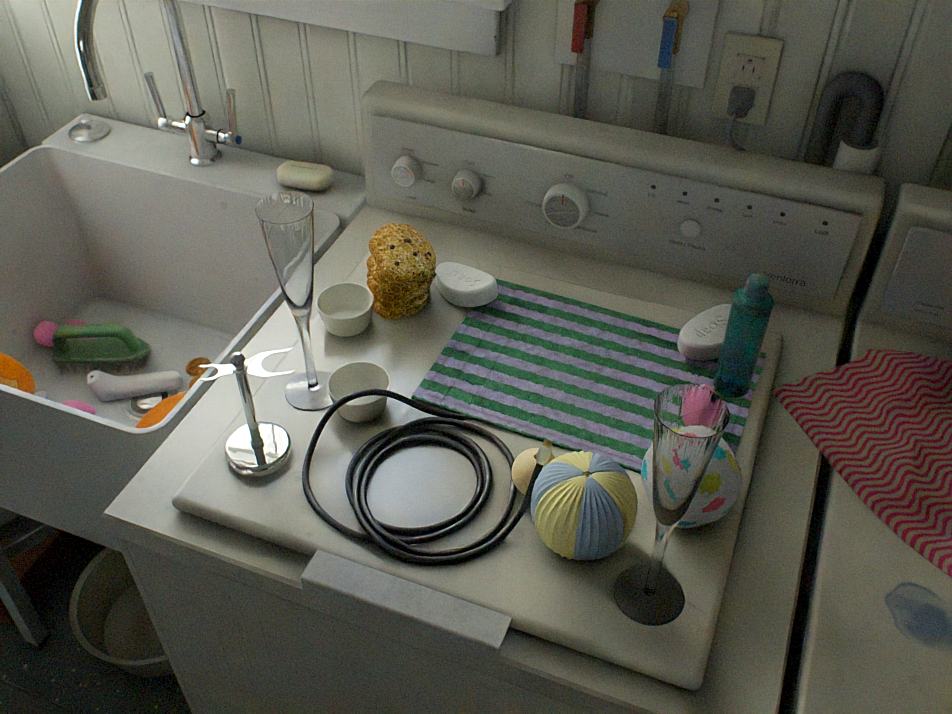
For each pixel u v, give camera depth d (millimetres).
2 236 1545
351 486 964
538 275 1231
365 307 1163
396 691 983
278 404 1058
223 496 962
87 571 1869
